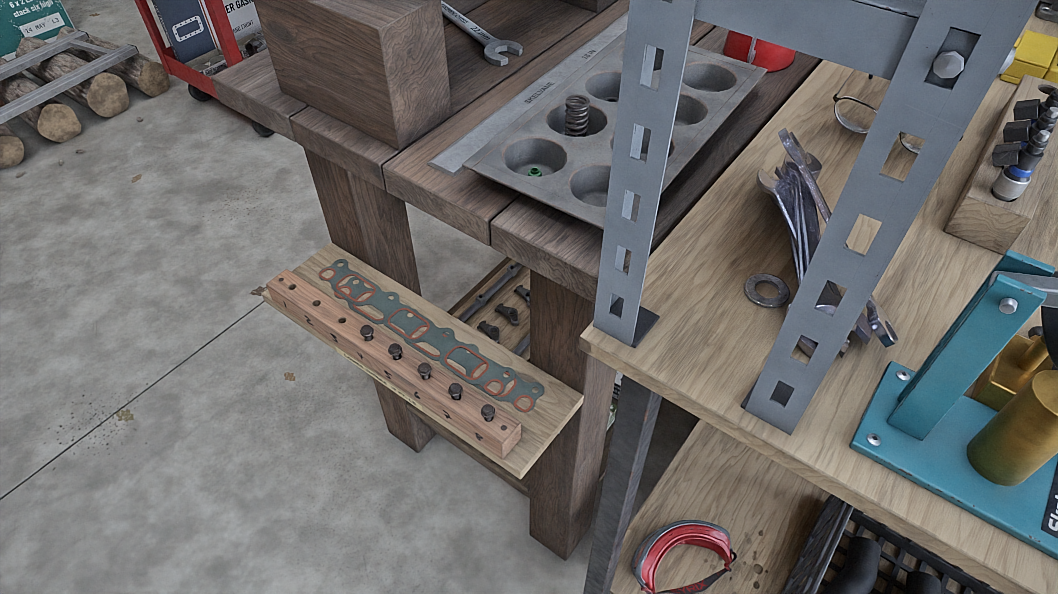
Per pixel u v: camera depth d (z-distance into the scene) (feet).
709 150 2.447
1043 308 1.434
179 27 7.169
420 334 3.055
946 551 1.445
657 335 1.800
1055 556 1.400
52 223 6.354
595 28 3.049
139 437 4.853
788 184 2.057
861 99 2.549
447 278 5.887
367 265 3.342
